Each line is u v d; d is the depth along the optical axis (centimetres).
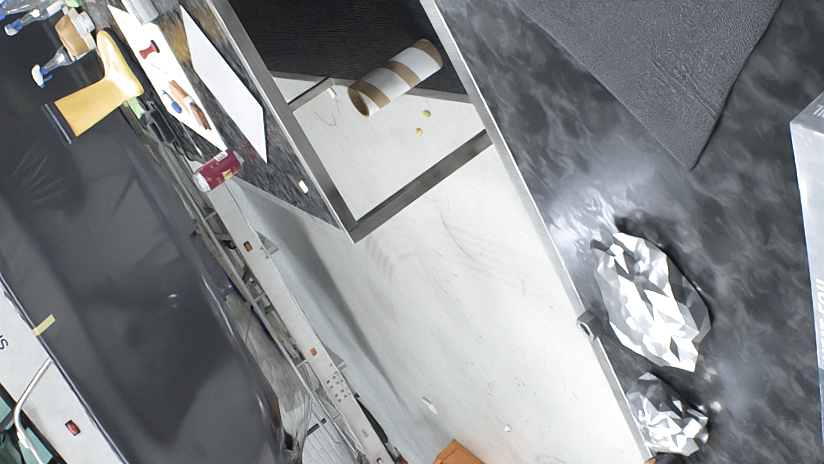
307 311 930.6
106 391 534.1
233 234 613.6
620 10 66.4
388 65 219.3
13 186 486.6
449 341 526.9
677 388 100.4
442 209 396.0
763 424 87.7
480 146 197.0
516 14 80.2
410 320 575.1
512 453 571.9
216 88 204.6
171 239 545.6
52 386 538.4
